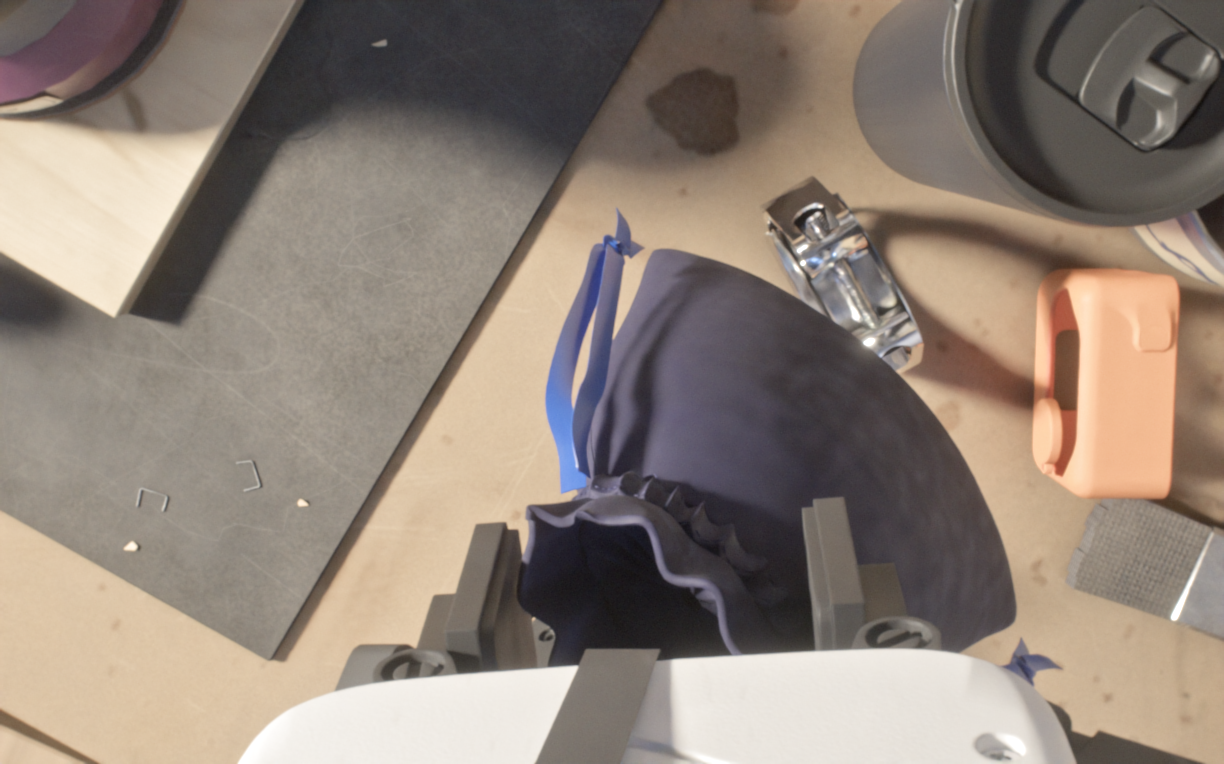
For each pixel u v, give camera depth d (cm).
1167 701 60.9
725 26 57.1
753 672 19.6
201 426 58.5
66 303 57.8
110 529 59.0
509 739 18.7
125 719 60.4
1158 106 39.0
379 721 19.5
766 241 56.6
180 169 55.7
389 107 57.0
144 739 60.6
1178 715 61.0
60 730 60.5
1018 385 59.1
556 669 20.1
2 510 58.9
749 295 34.2
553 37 56.7
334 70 56.8
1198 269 54.1
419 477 59.3
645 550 27.5
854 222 49.6
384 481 59.3
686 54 57.3
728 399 29.5
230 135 57.0
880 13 57.2
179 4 54.5
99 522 58.9
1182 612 59.1
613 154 57.7
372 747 18.9
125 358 58.1
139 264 56.1
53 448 58.5
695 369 30.3
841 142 57.8
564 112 57.1
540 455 59.2
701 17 57.1
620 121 57.6
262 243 57.6
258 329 58.0
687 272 35.4
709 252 58.3
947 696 18.8
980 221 58.3
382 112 57.0
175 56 55.2
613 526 27.4
